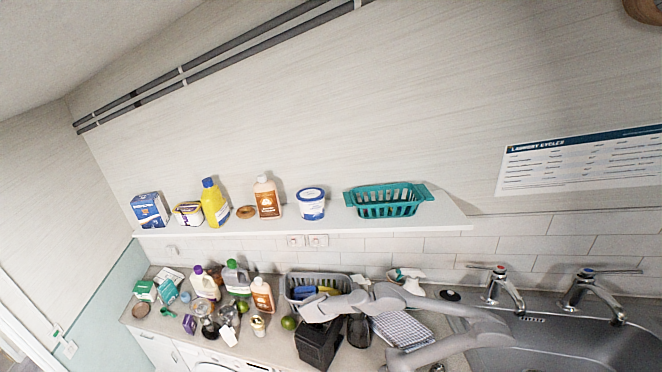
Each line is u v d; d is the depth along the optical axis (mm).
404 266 1104
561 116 654
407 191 892
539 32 599
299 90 946
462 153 804
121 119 1466
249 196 1328
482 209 856
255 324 1200
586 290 758
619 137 620
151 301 1782
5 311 1161
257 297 1299
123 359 1794
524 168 745
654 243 682
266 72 968
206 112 1187
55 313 1393
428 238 991
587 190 702
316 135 1004
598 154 654
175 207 1513
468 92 721
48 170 1459
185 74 1133
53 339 1354
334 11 748
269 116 1055
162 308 1667
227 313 1427
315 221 1047
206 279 1538
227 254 1648
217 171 1342
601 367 798
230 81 1055
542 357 880
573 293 781
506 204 815
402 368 804
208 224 1398
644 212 661
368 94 847
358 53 801
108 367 1668
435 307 642
